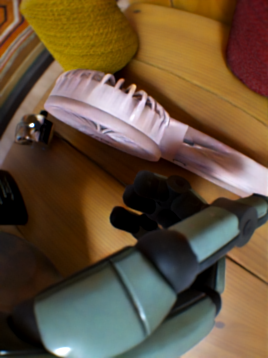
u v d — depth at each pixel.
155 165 0.210
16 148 0.267
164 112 0.137
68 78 0.124
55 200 0.233
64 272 0.216
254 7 0.092
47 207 0.235
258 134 0.188
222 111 0.202
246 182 0.141
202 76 0.214
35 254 0.153
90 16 0.144
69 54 0.182
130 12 0.265
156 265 0.052
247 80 0.175
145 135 0.132
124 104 0.120
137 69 0.237
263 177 0.140
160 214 0.120
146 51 0.239
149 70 0.232
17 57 1.065
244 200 0.080
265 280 0.162
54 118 0.255
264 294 0.157
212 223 0.064
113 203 0.215
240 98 0.199
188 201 0.102
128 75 0.238
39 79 1.285
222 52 0.213
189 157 0.145
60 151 0.243
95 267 0.052
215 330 0.163
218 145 0.144
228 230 0.063
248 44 0.134
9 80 1.135
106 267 0.051
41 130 0.215
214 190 0.192
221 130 0.199
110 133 0.145
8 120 1.258
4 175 0.241
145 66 0.235
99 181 0.223
